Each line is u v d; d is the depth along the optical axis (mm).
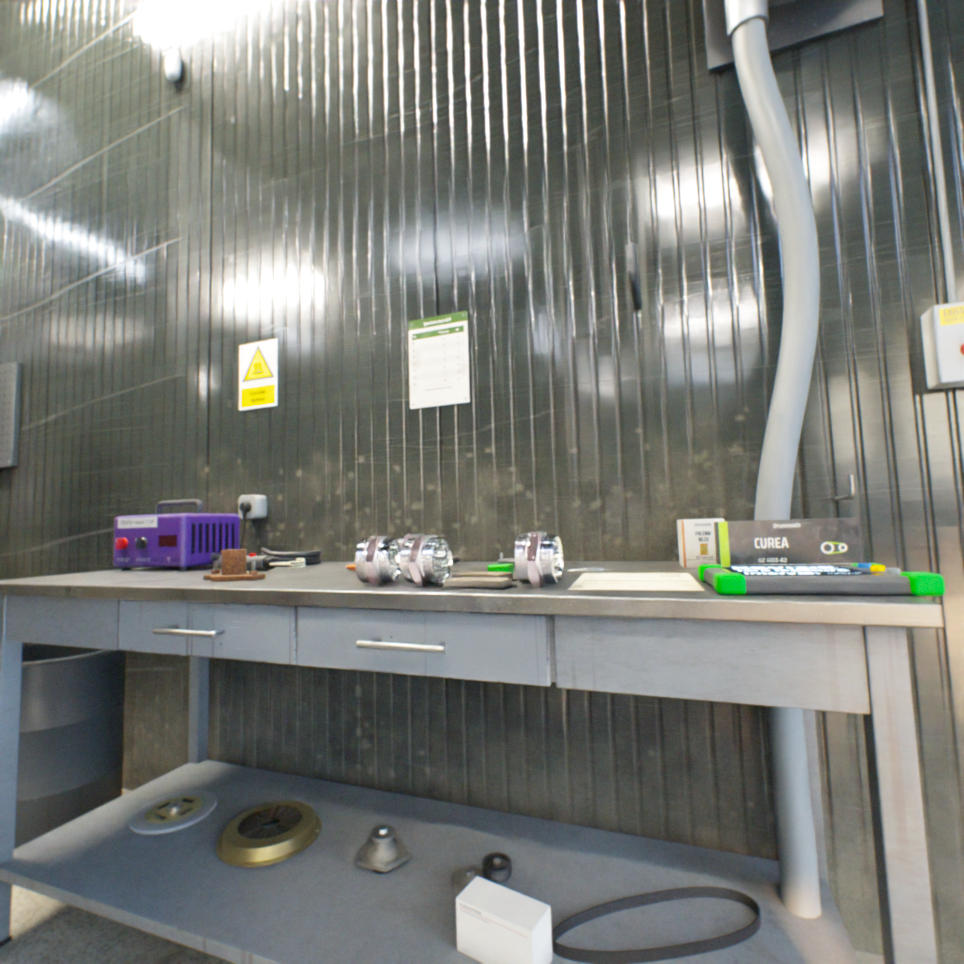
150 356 2218
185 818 1470
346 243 1890
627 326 1512
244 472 1991
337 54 1962
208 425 2073
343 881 1218
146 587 1136
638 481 1473
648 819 1406
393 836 1263
